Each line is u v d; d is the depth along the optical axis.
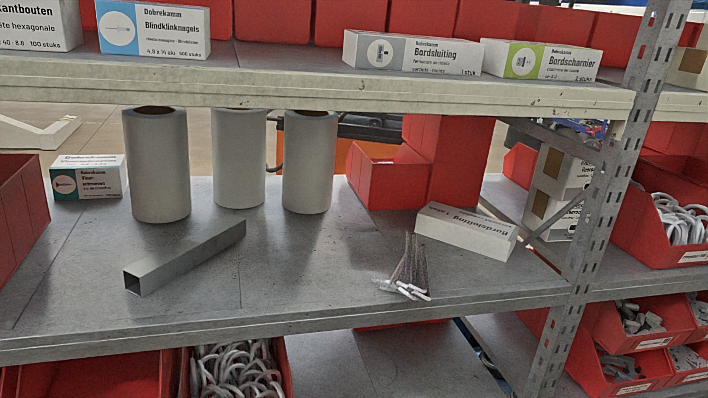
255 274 0.827
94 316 0.686
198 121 4.651
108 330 0.664
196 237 0.848
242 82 0.574
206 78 0.561
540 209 1.072
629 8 10.990
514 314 1.422
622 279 0.933
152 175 0.922
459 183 1.161
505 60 0.738
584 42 1.101
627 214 1.036
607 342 1.075
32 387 0.758
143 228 0.942
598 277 0.932
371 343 1.240
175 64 0.567
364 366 1.160
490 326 1.356
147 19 0.583
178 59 0.606
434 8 0.962
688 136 1.368
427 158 1.150
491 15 1.003
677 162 1.330
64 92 0.526
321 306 0.759
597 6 11.917
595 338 1.108
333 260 0.896
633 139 0.780
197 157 3.679
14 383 0.750
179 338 0.700
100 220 0.956
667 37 0.714
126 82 0.538
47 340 0.644
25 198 0.807
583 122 5.255
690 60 0.859
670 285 0.976
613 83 0.846
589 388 1.131
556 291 0.888
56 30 0.557
